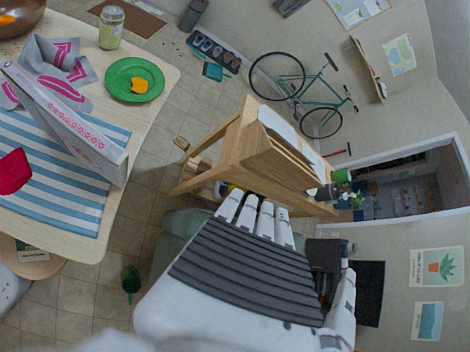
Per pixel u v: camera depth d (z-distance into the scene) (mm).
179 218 604
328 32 1339
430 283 803
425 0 529
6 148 145
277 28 1450
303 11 1200
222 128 682
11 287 191
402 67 1333
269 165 444
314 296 66
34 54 158
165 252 615
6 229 127
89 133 140
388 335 852
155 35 1210
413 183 2972
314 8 1137
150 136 1060
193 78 1402
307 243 1794
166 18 1326
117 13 238
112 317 616
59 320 408
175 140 1159
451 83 887
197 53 1435
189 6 1166
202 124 1362
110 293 665
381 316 1022
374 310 1024
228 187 1110
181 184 866
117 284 710
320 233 2075
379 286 1110
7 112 144
